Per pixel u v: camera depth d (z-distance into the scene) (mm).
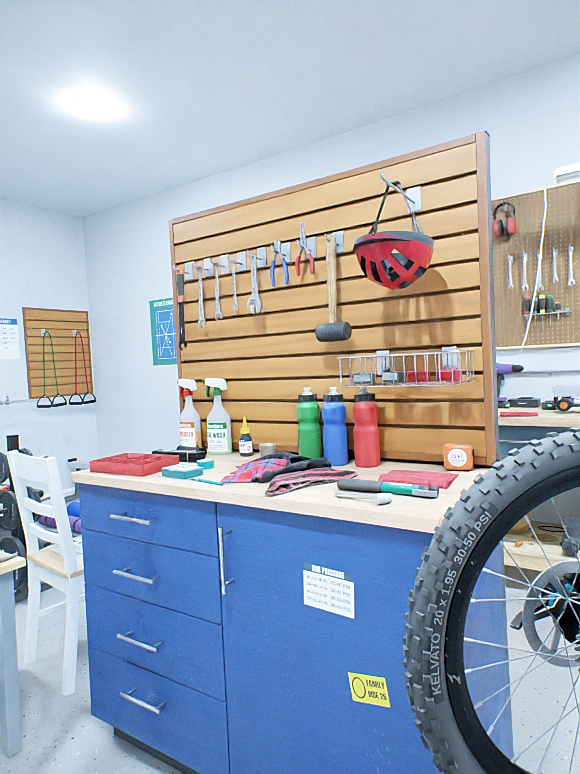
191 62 2734
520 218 3029
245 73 2858
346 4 2358
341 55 2738
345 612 1168
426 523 1030
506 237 3076
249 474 1447
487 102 3118
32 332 4837
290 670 1265
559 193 2919
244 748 1362
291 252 1741
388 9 2407
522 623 684
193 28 2468
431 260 1481
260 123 3448
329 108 3294
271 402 1825
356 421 1531
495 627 1370
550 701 1843
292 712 1269
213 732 1422
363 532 1132
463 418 1457
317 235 1699
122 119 3311
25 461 2100
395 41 2647
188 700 1470
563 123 2908
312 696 1233
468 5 2415
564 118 2905
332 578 1182
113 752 1703
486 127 3128
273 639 1288
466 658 1153
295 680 1258
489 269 1410
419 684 584
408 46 2695
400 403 1558
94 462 1663
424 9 2422
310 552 1212
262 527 1287
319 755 1232
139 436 5038
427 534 1051
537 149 2985
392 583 1101
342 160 3663
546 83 2944
